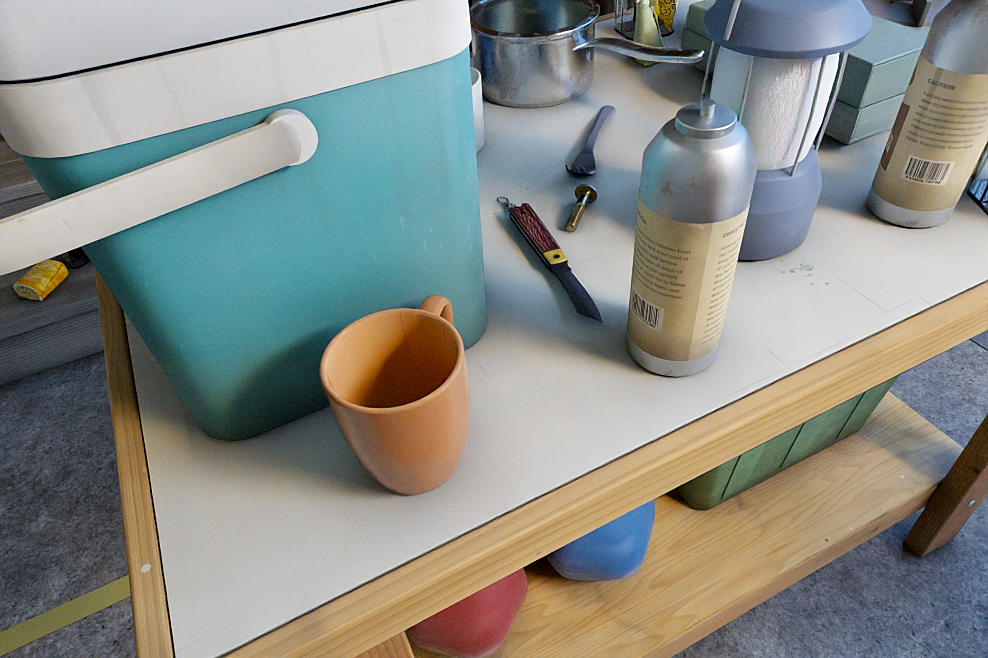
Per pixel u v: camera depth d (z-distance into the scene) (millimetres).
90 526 1443
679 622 1019
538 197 696
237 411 471
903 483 1162
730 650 1177
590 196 670
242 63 334
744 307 558
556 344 542
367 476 464
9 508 1491
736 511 1143
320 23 340
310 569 418
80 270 1794
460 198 448
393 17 354
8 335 1673
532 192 703
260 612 401
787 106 513
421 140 406
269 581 414
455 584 422
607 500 449
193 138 346
